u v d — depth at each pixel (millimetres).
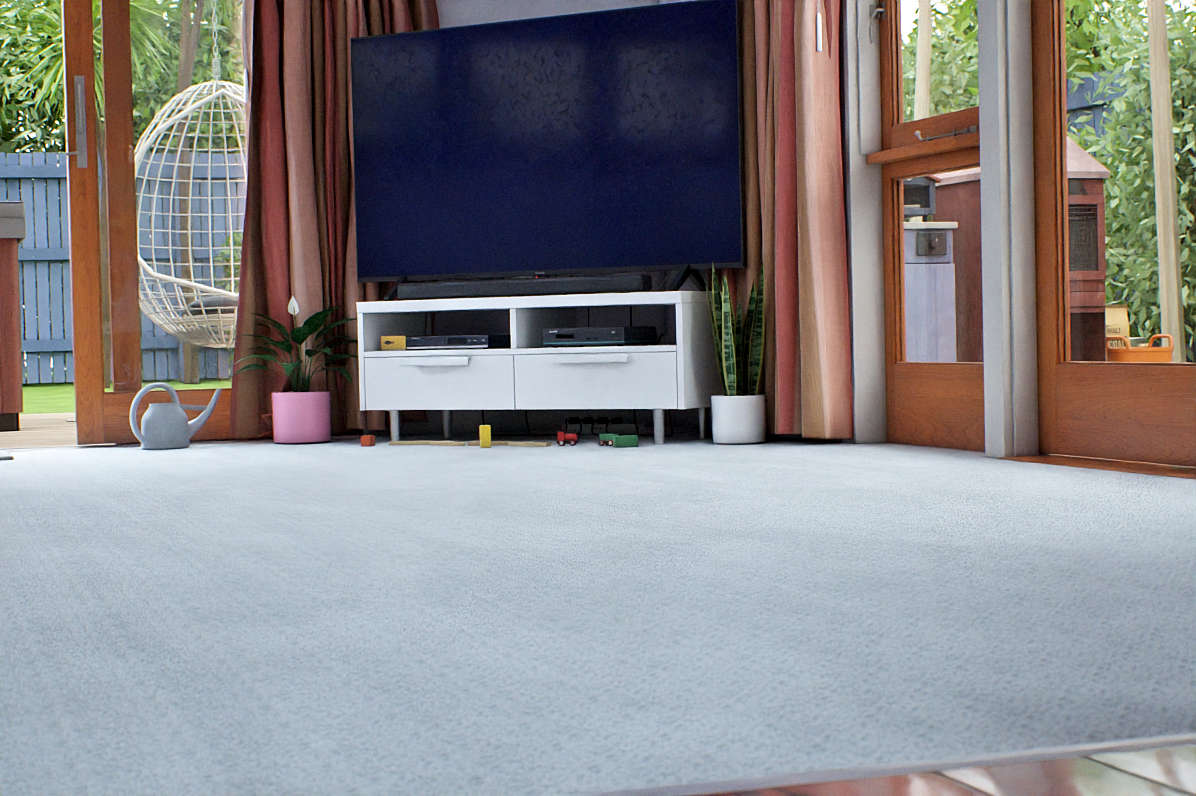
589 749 1730
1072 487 4319
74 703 2012
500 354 6546
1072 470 4808
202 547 3504
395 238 6935
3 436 8000
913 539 3354
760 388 6345
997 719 1818
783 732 1783
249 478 5224
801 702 1923
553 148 6629
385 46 6923
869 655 2187
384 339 6810
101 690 2084
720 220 6356
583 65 6564
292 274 6961
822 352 6048
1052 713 1839
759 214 6332
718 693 1981
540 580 2920
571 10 7436
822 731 1783
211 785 1626
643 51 6460
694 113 6384
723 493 4384
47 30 17362
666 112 6430
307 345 6952
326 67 7003
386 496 4526
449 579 2959
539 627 2454
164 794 1597
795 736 1764
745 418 6199
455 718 1885
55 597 2860
